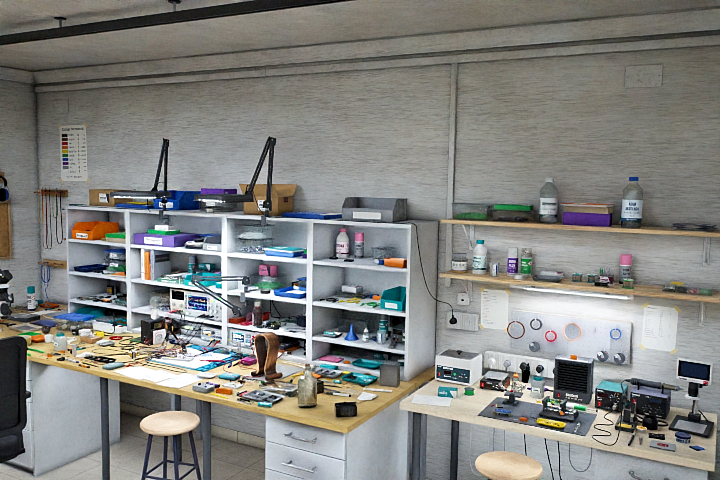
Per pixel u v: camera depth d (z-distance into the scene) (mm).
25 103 5134
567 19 3161
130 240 4307
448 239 3625
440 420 3753
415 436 3136
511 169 3447
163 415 3626
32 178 5225
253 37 3701
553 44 3297
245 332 3918
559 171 3331
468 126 3540
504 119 3444
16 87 5061
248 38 3730
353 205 3725
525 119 3392
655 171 3120
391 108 3748
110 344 4017
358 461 2951
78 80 4948
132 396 4949
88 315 4468
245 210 3954
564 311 3373
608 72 3185
